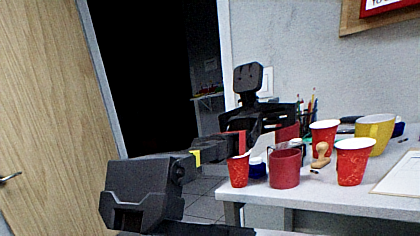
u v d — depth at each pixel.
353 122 1.024
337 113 1.111
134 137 4.680
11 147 1.621
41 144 1.740
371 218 1.217
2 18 1.463
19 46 1.544
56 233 1.938
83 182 2.007
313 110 1.095
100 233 2.207
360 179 0.728
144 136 4.829
